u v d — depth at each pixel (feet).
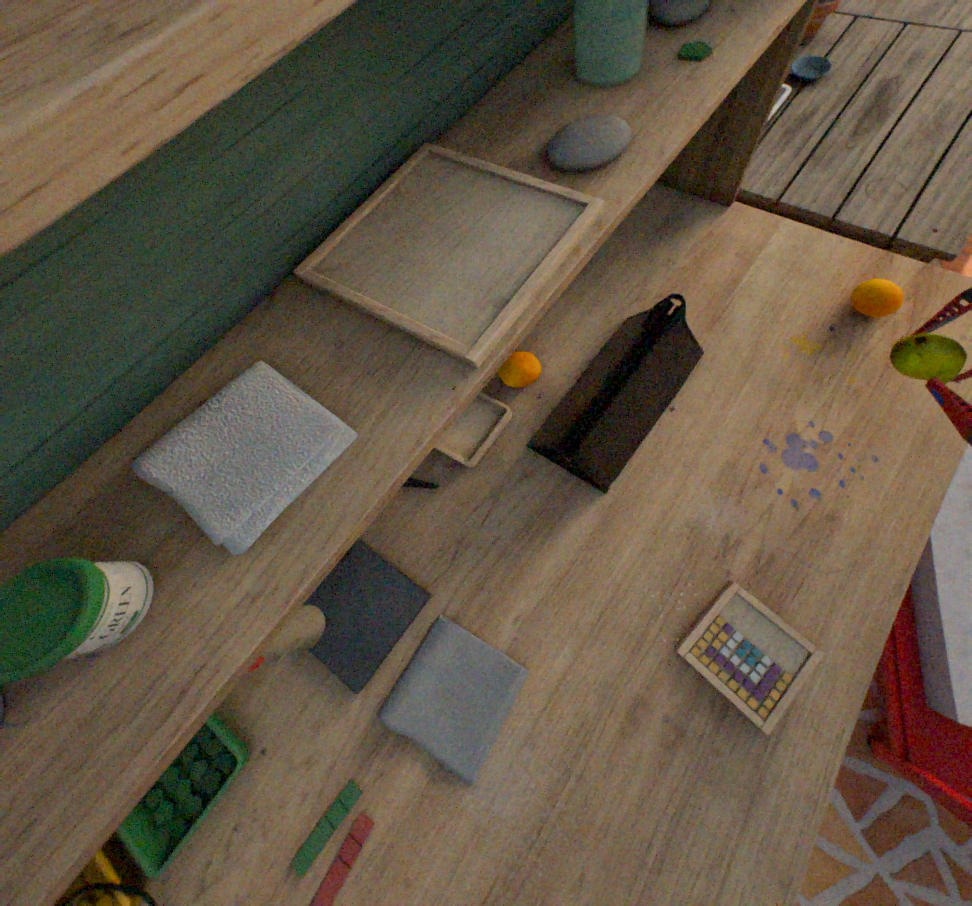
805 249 2.896
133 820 2.027
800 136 3.387
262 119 1.206
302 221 1.460
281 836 1.987
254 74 0.443
